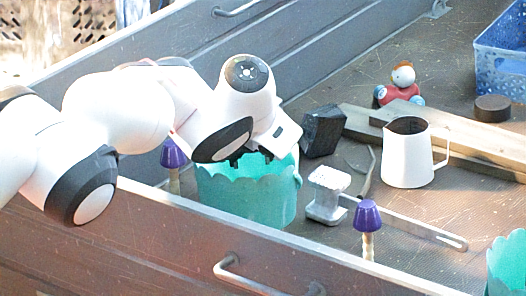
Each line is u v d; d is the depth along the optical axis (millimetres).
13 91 1852
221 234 1910
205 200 2481
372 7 3114
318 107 2905
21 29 3454
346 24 3045
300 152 2738
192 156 2170
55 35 3436
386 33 3191
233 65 2152
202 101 2168
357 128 2766
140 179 2605
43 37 3377
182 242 1966
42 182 1800
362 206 2217
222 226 1902
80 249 2115
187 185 2646
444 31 3212
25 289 2246
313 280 1838
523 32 3184
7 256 2238
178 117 2166
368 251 2258
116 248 2068
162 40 2557
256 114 2190
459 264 2361
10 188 1740
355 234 2462
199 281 1984
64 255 2145
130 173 2577
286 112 2893
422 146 2567
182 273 2000
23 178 1754
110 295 2117
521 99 2870
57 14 3408
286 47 2882
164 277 2021
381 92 2871
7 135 1733
